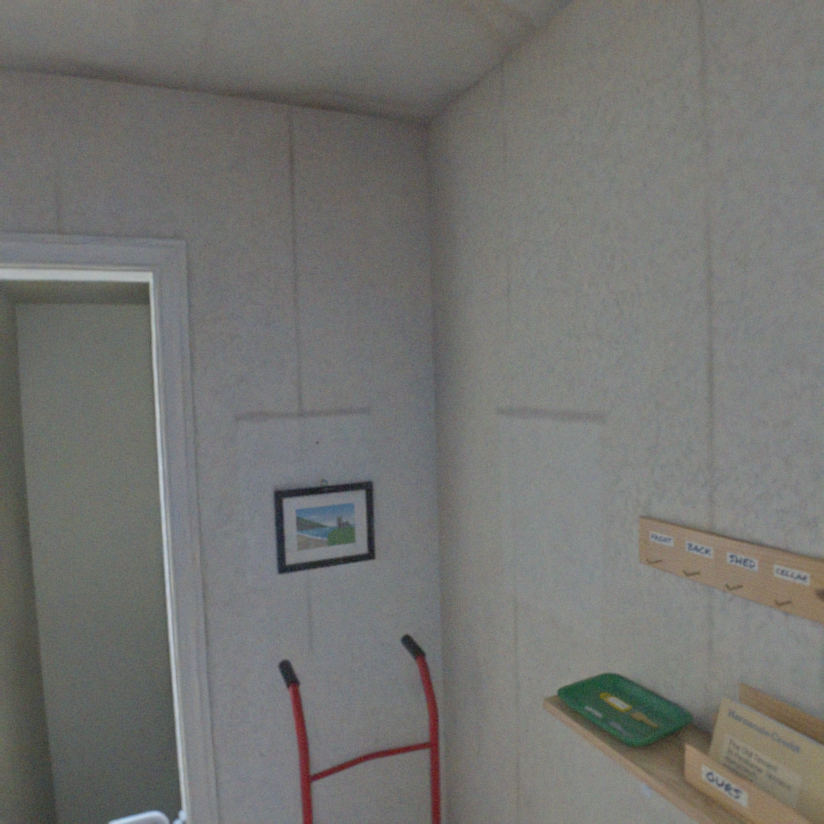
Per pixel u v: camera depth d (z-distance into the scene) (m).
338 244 1.647
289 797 1.642
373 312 1.694
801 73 0.772
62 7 1.110
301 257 1.607
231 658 1.568
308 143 1.603
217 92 1.491
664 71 0.974
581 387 1.203
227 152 1.521
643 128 1.022
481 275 1.515
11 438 4.503
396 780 1.772
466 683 1.689
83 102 1.384
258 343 1.570
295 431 1.617
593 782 1.219
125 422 5.331
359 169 1.663
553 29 1.215
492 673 1.561
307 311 1.619
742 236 0.868
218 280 1.524
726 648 0.925
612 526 1.143
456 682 1.743
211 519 1.537
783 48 0.791
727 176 0.884
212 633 1.546
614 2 1.061
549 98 1.240
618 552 1.131
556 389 1.274
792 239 0.801
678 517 1.001
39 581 5.092
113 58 1.305
